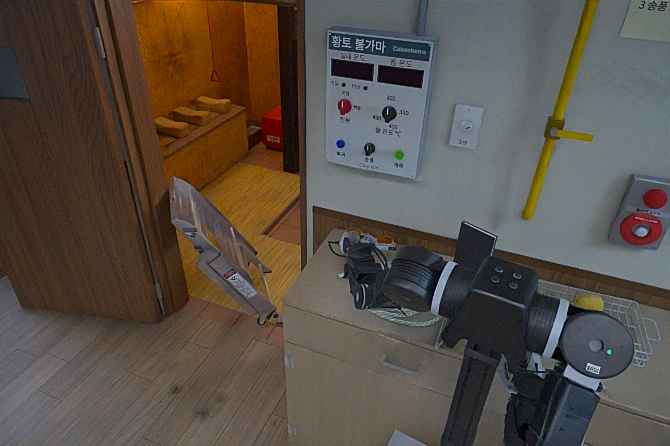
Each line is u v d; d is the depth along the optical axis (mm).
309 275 1456
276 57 4287
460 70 1252
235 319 2389
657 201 1175
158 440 1835
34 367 2110
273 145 4045
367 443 1574
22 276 2285
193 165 3348
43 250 2166
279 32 3181
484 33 1185
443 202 1471
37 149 1862
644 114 1141
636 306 1375
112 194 1931
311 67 1410
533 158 1296
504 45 1181
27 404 1953
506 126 1280
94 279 2223
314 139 1534
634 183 1199
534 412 812
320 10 1313
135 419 1908
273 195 3444
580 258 1392
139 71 1807
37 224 2083
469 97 1278
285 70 3308
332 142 1445
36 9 1555
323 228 1710
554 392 745
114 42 1688
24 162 1906
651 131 1154
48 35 1598
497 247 1479
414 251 854
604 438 1168
